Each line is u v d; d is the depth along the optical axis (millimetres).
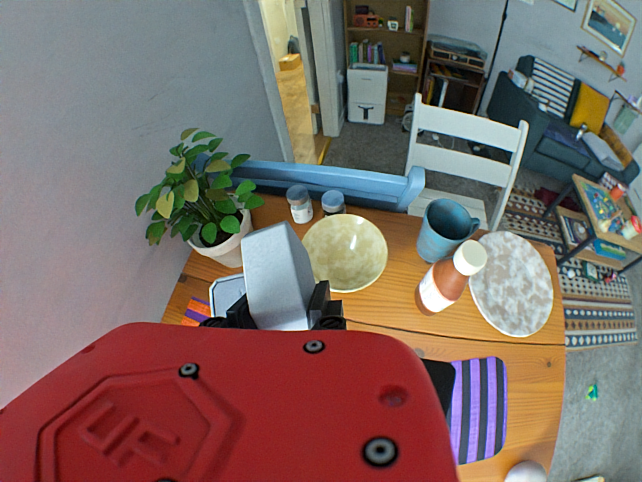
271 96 646
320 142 1746
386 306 355
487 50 1225
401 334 329
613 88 700
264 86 614
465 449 215
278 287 107
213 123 457
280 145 821
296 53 2825
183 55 309
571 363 690
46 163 151
